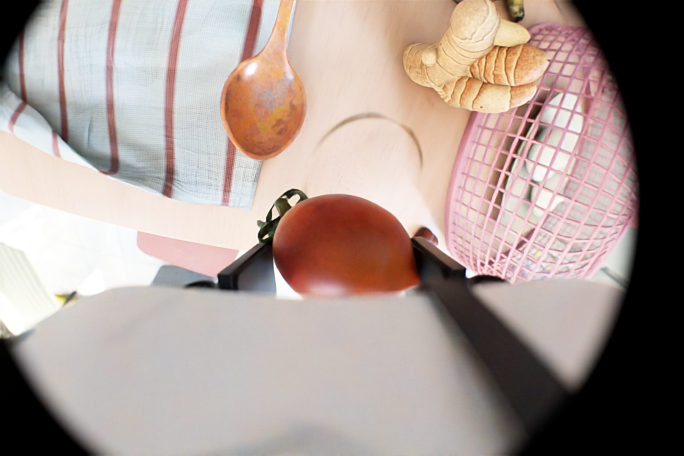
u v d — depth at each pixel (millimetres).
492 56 66
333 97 123
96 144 104
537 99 146
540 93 143
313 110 125
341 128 134
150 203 133
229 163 130
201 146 122
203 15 86
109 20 74
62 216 761
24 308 984
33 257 813
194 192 130
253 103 109
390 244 66
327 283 67
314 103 123
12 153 86
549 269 1496
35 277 872
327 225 72
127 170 114
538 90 94
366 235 67
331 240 69
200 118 114
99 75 87
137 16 78
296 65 110
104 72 87
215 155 126
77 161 93
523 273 1762
